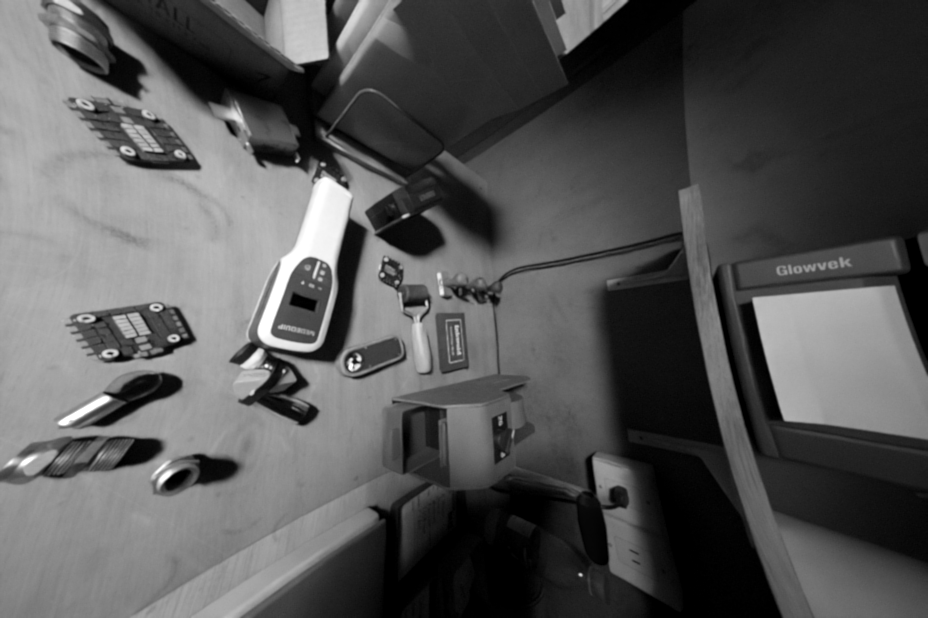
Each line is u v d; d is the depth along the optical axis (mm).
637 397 512
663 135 513
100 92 273
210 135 316
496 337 693
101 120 263
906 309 229
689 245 287
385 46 300
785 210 421
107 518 246
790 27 443
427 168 576
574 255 599
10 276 231
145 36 299
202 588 279
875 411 230
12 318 229
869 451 234
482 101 354
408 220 517
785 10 449
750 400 264
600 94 588
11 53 251
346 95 356
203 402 283
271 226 344
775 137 434
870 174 389
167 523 265
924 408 222
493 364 674
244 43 302
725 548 445
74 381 240
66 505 236
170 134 289
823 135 412
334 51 350
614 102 570
